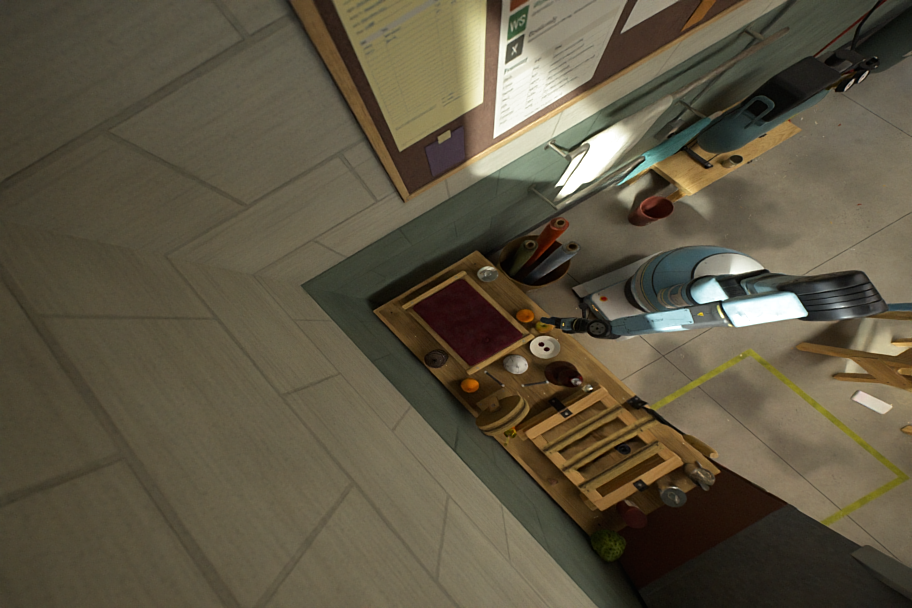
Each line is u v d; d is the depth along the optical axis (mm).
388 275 1289
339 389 597
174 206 430
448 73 464
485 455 967
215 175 420
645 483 1036
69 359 274
